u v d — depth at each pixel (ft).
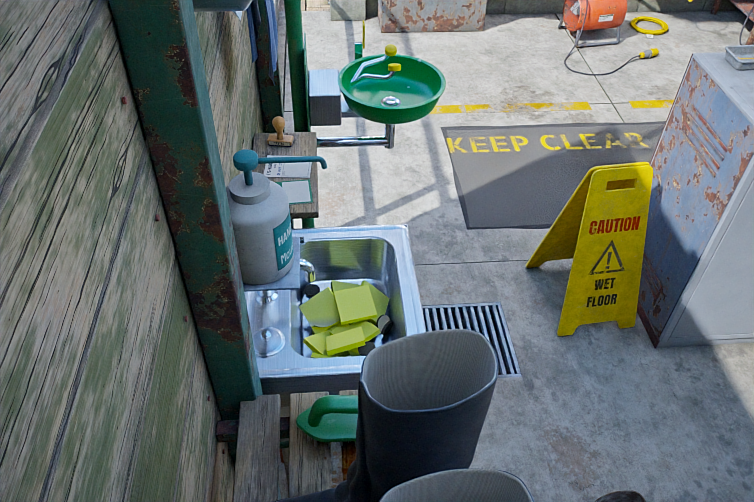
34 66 1.365
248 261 3.290
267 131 6.459
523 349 7.548
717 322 7.319
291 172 5.110
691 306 7.076
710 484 6.413
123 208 1.914
